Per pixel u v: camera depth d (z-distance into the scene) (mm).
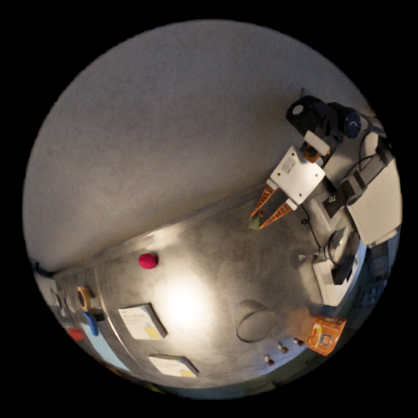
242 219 305
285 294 195
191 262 257
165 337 144
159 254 267
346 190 172
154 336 127
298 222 287
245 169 290
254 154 250
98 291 182
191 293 219
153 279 234
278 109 144
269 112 150
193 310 196
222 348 129
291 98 115
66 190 75
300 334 102
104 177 126
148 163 159
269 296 200
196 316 188
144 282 227
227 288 223
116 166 128
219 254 264
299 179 153
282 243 264
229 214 314
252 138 203
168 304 202
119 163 127
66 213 97
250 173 316
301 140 257
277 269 232
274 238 273
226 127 162
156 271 245
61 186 61
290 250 251
